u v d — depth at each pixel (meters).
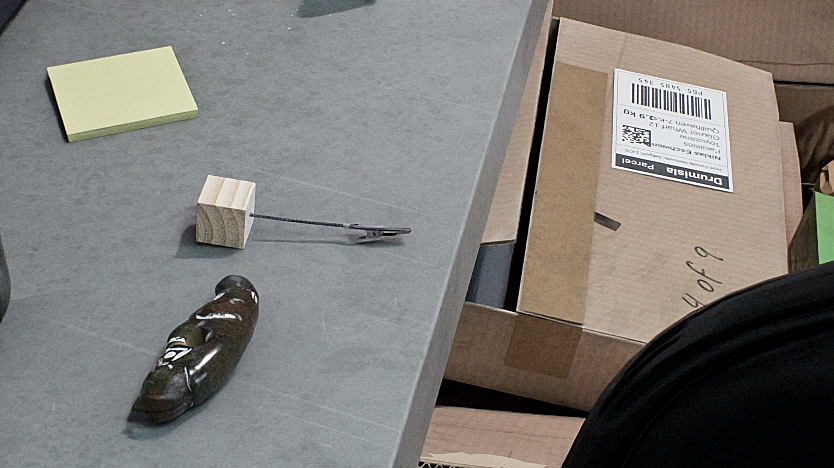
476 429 1.069
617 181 1.310
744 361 0.690
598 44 1.472
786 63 1.563
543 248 1.220
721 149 1.371
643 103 1.405
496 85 0.968
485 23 1.028
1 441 0.734
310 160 0.909
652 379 0.694
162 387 0.730
